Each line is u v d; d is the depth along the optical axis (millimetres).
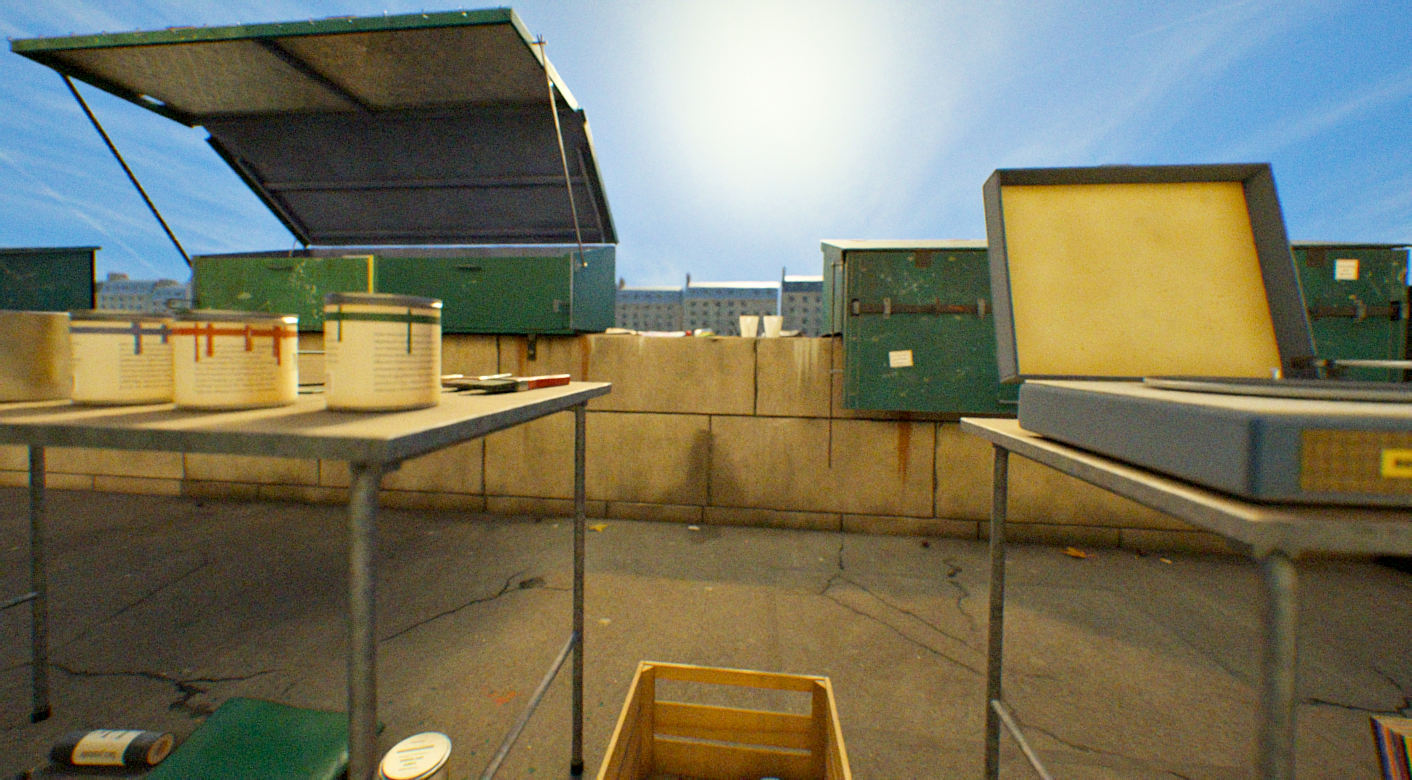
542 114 2332
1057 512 2157
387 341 510
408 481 2497
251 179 2779
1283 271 695
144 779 908
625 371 2360
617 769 775
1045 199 785
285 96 2234
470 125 2407
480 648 1349
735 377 2301
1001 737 1066
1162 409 442
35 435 419
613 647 1363
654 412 2356
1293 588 364
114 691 1163
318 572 1779
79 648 1322
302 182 2752
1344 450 353
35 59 1930
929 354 2002
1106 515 2134
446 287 2334
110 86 2154
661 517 2343
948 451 2202
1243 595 1715
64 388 576
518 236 2951
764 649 1365
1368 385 438
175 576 1732
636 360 2352
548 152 2489
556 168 2559
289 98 2250
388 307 509
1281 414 363
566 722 1089
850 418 2254
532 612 1535
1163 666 1318
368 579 420
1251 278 726
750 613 1549
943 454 2205
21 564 1805
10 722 1065
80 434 414
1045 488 2160
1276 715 369
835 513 2259
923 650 1372
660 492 2352
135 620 1458
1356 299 1828
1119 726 1103
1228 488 380
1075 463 536
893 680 1245
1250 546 380
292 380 556
